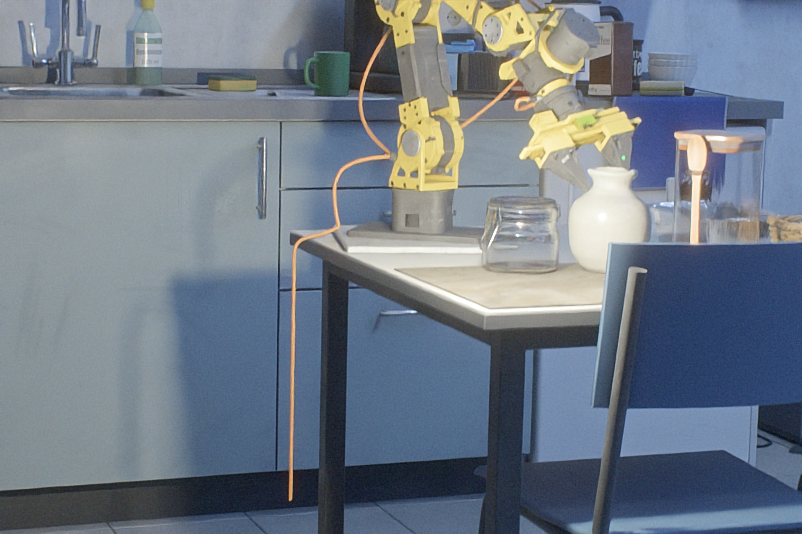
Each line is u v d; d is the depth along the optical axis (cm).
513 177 407.8
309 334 396.4
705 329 227.7
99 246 377.6
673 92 427.3
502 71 269.7
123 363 382.9
